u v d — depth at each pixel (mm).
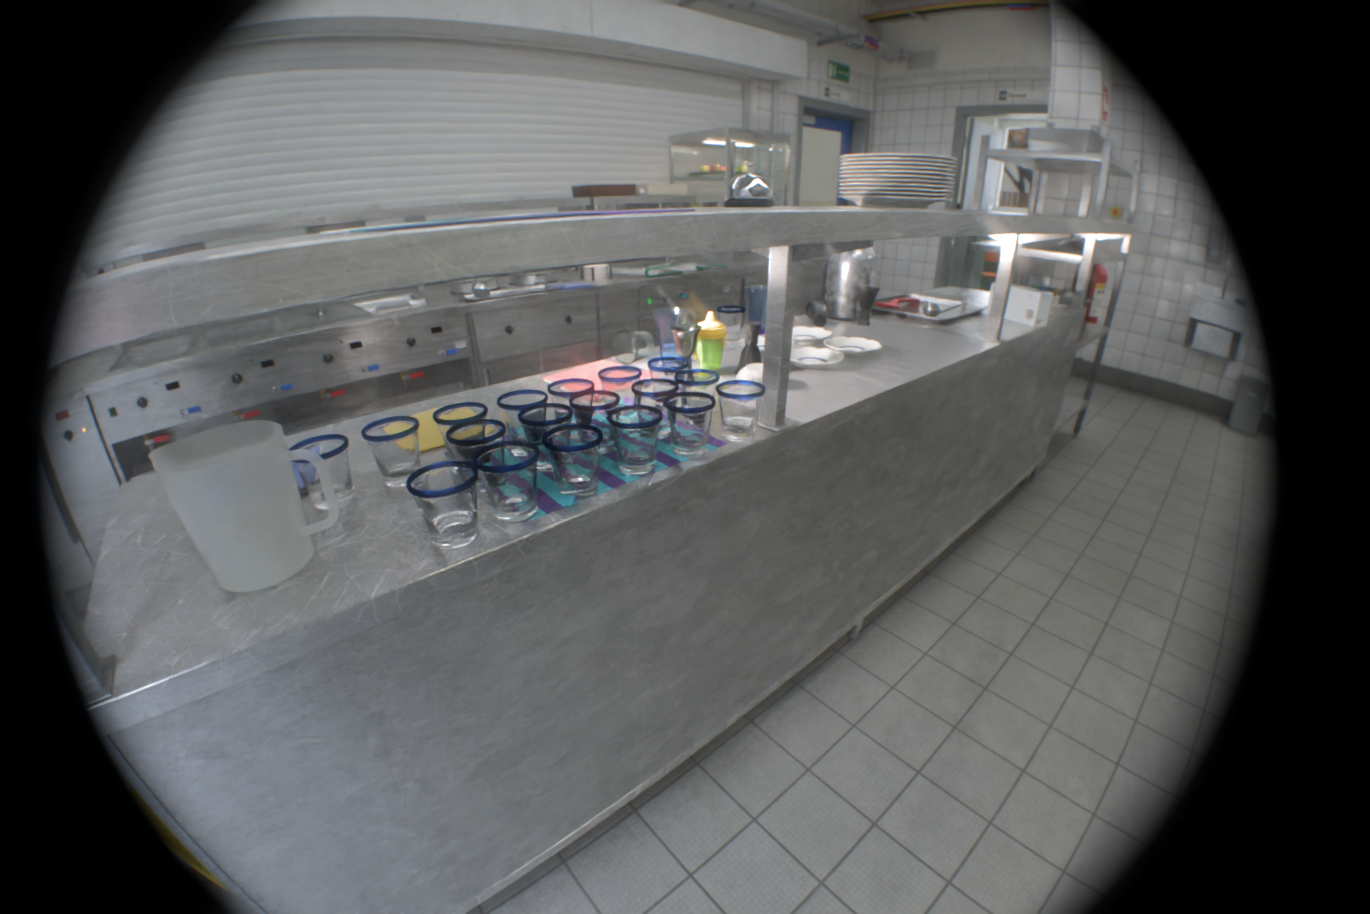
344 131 2464
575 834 1021
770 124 4054
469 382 2602
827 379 1251
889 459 1318
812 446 1068
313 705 585
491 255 407
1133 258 3579
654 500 825
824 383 1225
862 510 1319
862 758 1329
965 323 1813
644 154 3581
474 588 676
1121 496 2449
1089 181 2639
